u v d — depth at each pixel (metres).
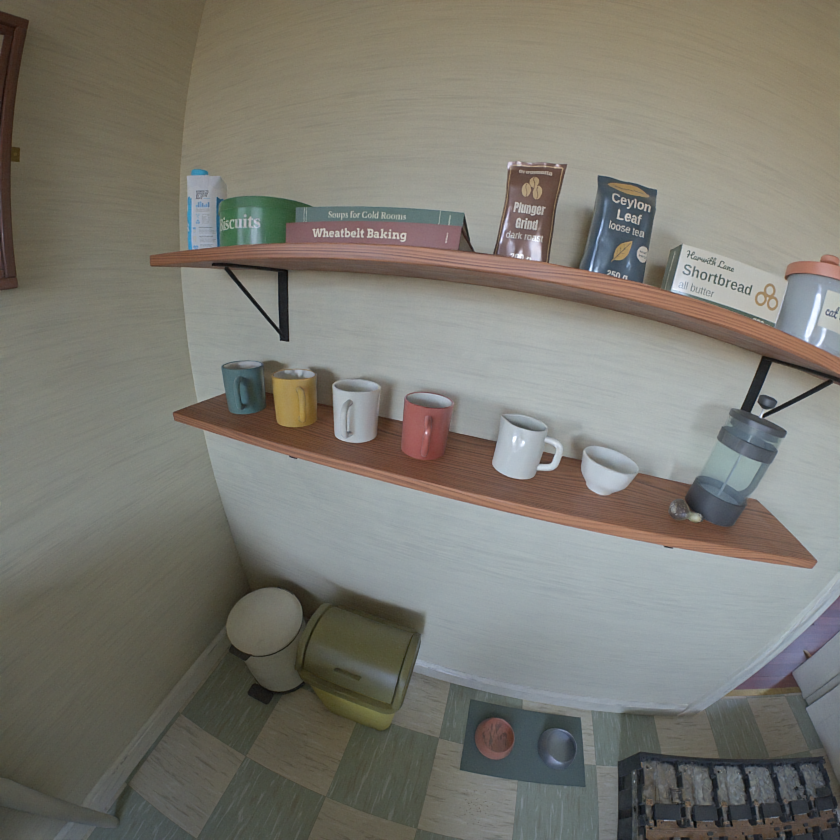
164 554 0.702
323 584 0.945
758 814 0.370
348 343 0.573
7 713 0.224
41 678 0.324
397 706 0.633
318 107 0.394
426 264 0.304
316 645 0.695
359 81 0.363
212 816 0.467
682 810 0.471
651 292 0.258
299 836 0.490
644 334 0.437
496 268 0.288
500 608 0.781
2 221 0.202
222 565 0.948
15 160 0.184
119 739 0.483
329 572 0.905
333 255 0.321
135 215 0.438
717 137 0.276
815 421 0.389
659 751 0.738
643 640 0.717
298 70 0.364
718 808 0.440
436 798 0.649
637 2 0.205
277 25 0.319
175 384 0.669
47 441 0.382
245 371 0.506
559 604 0.724
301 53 0.347
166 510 0.700
